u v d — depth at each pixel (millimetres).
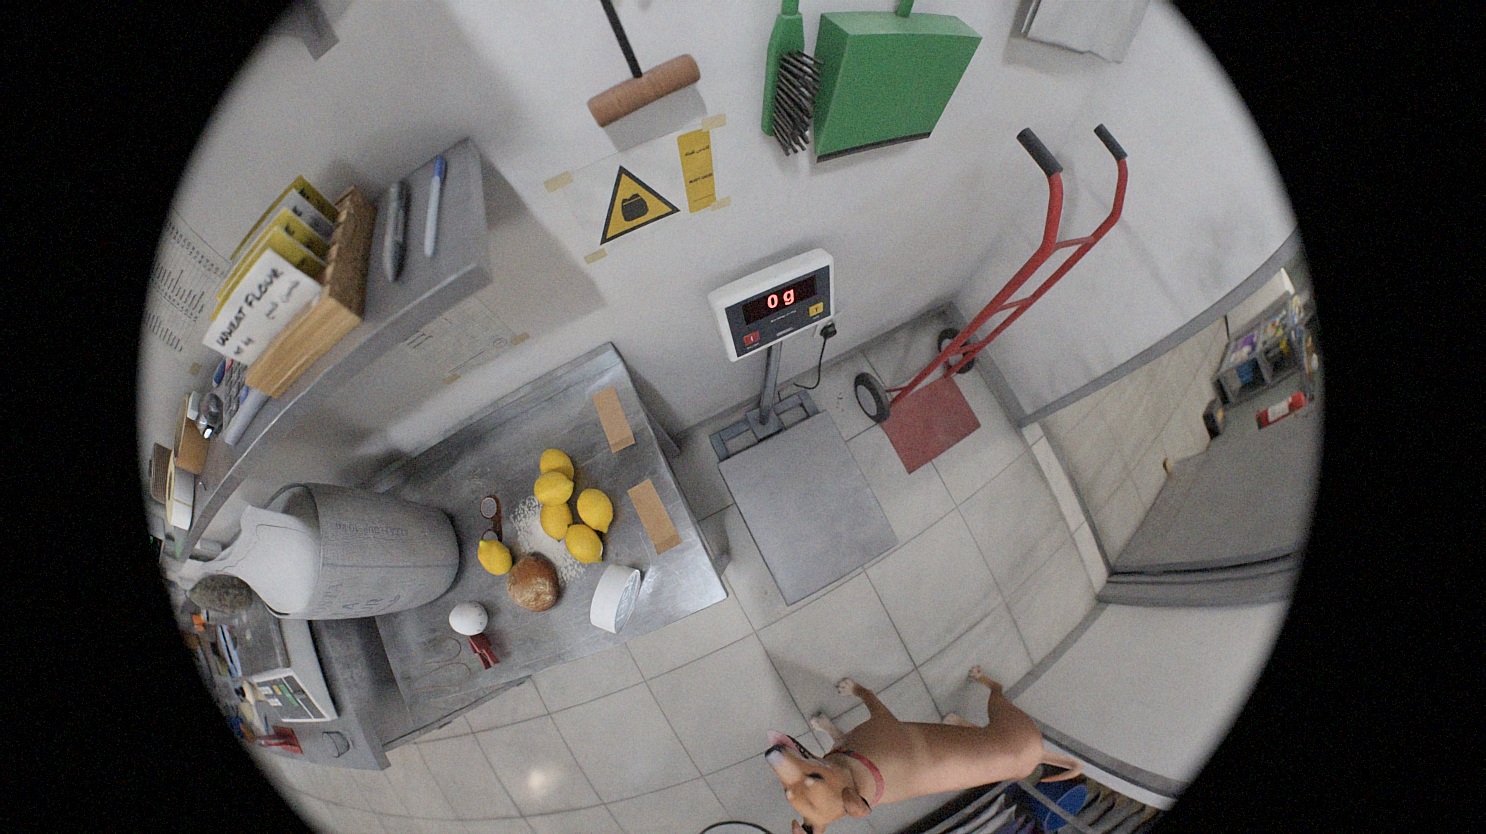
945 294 1437
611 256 537
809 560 1241
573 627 609
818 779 549
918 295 1298
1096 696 715
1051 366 1149
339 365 209
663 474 693
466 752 1064
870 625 1234
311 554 321
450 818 911
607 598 522
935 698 1117
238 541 241
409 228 242
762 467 1349
